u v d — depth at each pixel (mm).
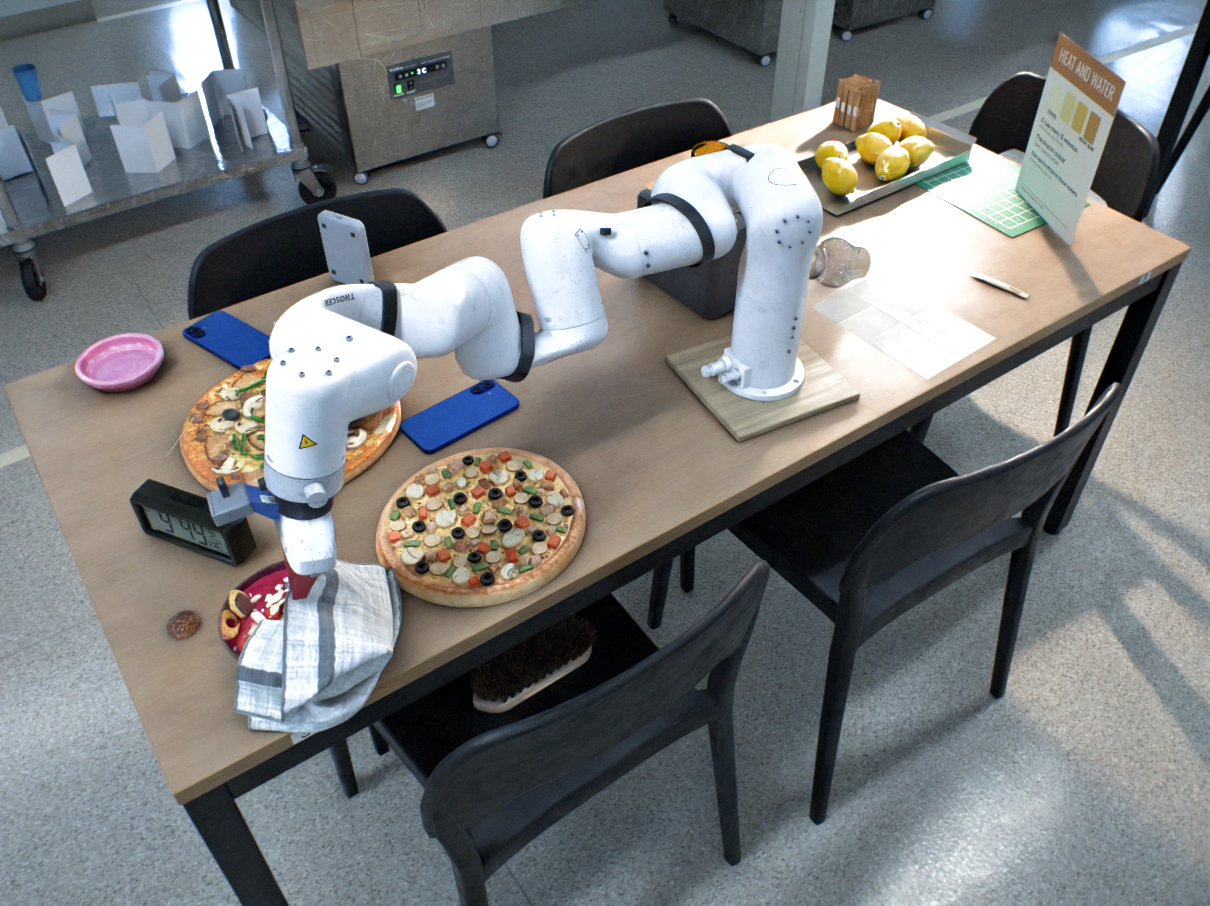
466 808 1090
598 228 1247
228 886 1669
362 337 957
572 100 3948
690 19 4402
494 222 1818
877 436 1475
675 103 2061
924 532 1315
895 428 1495
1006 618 1807
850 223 1817
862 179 1932
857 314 1608
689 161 1332
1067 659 2007
